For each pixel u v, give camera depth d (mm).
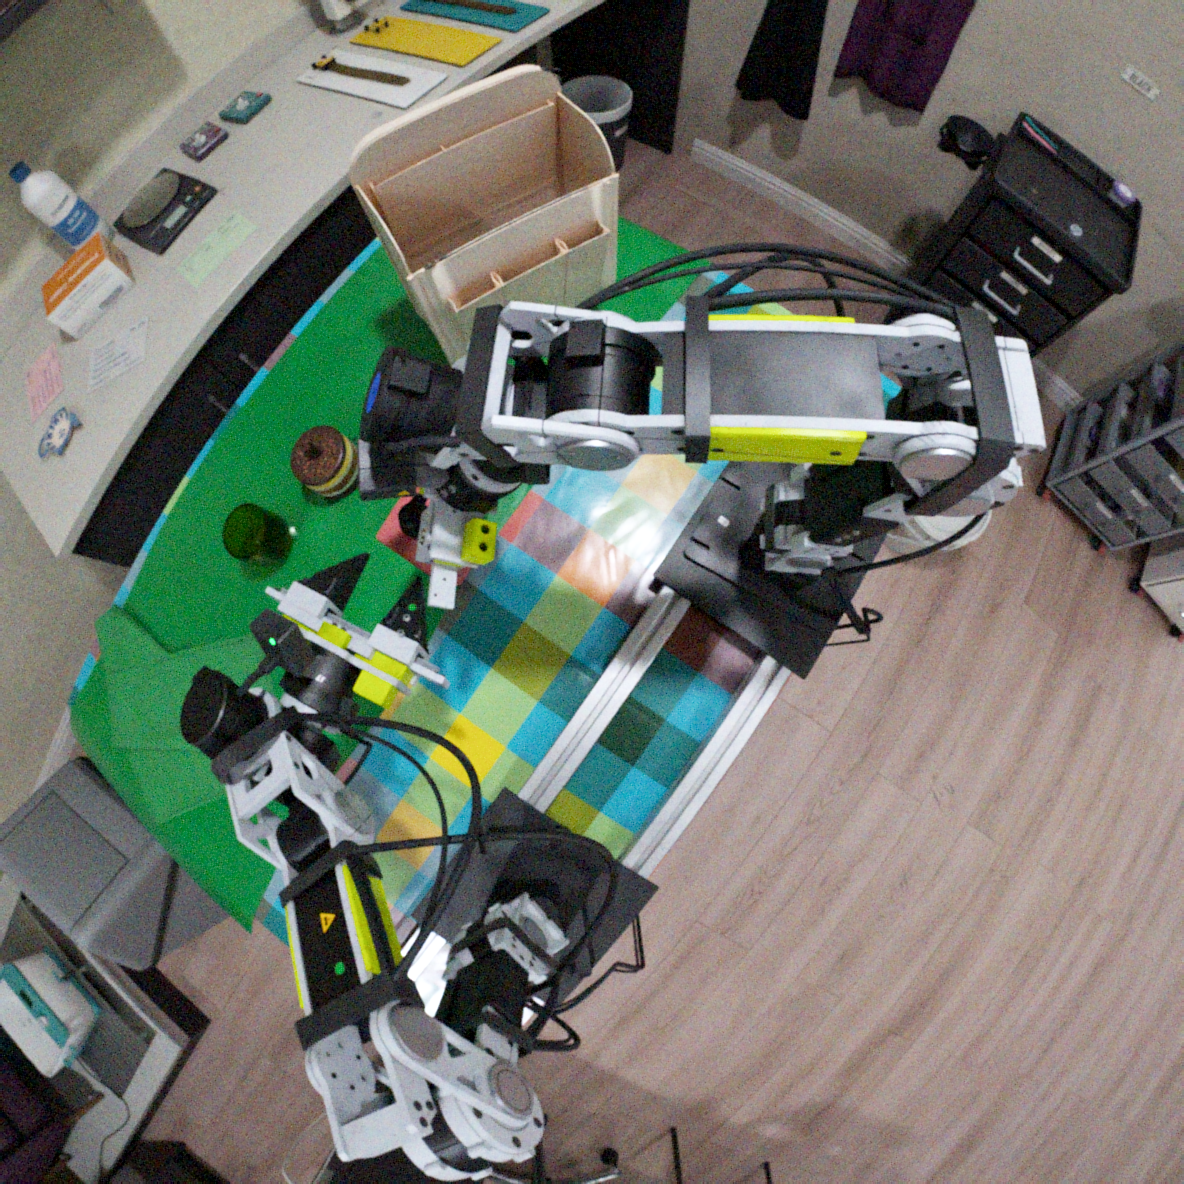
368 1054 1347
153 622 739
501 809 657
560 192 702
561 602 740
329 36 863
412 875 686
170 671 719
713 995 1387
